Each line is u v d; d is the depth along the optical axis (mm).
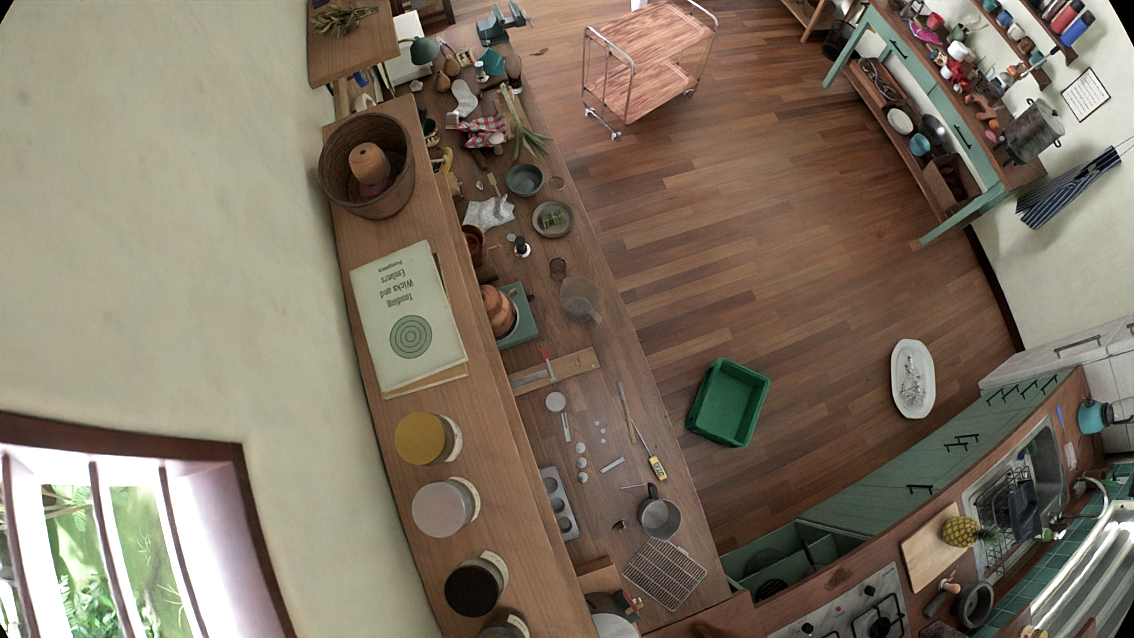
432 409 690
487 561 599
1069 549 1048
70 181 198
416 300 695
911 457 1953
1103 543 986
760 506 2173
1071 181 1480
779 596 1262
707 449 2261
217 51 441
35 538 145
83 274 206
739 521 2156
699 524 1335
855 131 2819
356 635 393
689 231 2587
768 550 1959
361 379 708
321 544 414
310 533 403
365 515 543
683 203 2636
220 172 425
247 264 451
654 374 2369
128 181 266
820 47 3062
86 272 210
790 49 3036
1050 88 1497
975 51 1916
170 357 287
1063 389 1401
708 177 2687
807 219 2613
